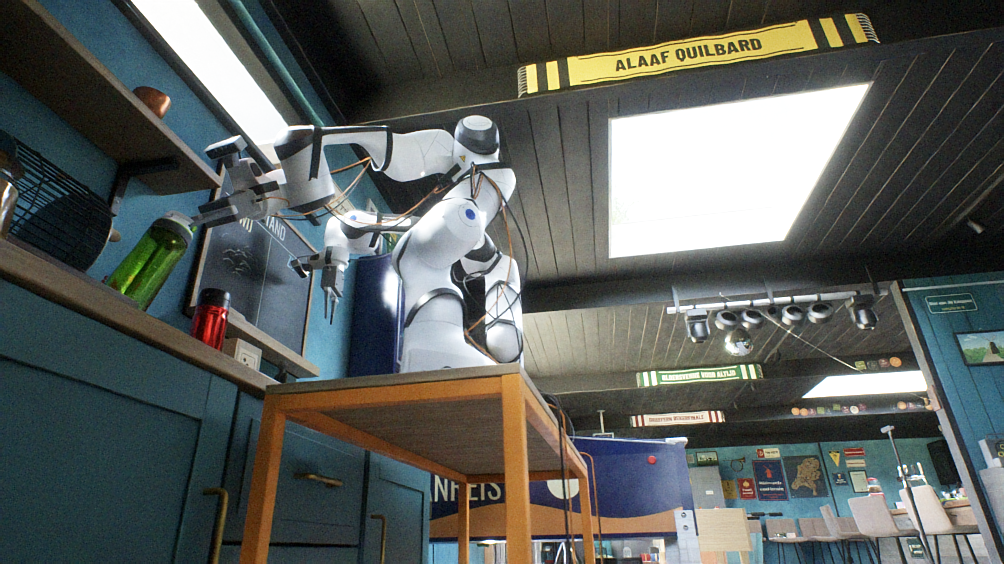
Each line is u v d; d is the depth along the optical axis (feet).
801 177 11.368
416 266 3.673
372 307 7.977
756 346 19.545
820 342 19.317
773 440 34.050
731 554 26.837
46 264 1.847
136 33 4.444
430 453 4.537
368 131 4.200
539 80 7.786
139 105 3.645
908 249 13.319
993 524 10.892
